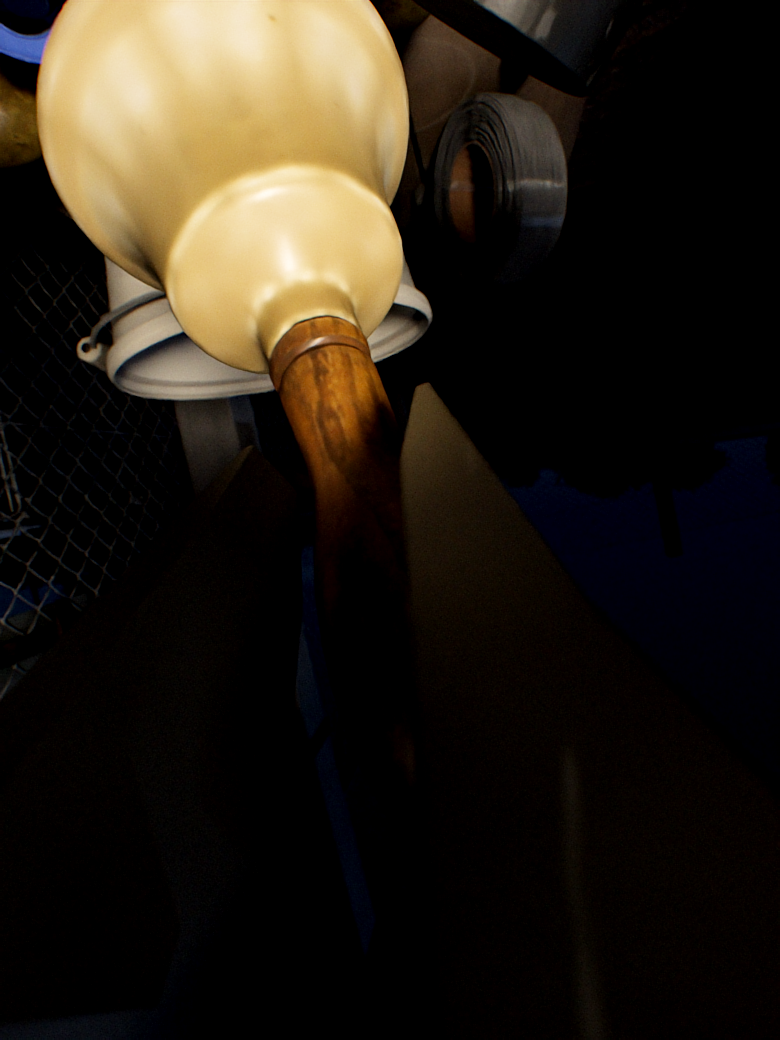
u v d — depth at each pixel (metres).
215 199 0.091
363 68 0.116
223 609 0.059
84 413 4.589
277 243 0.094
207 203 0.091
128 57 0.100
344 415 0.083
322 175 0.093
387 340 0.585
